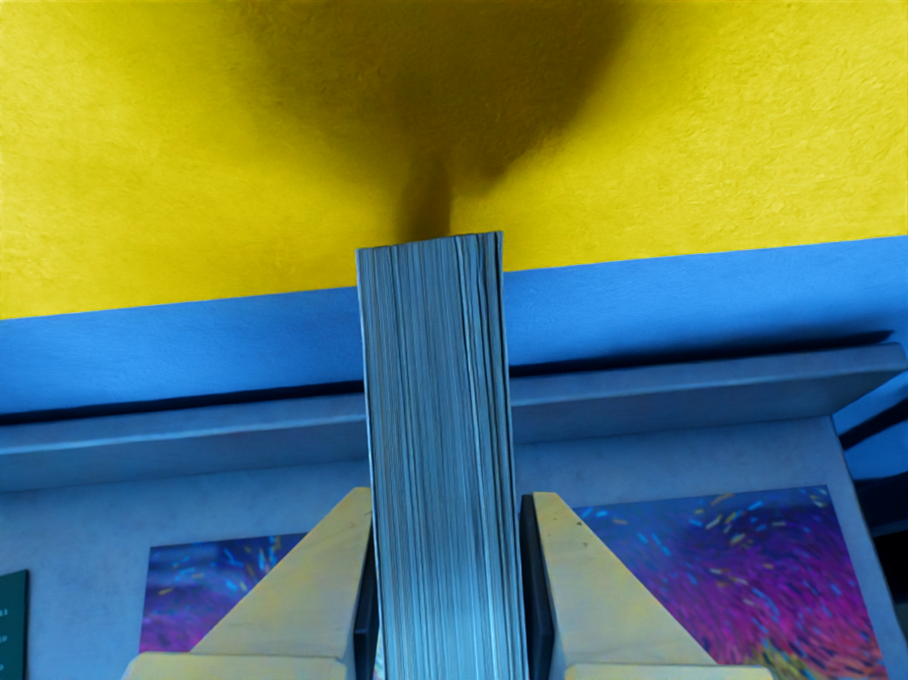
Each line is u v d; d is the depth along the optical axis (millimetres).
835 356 278
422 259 97
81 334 223
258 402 282
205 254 184
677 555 310
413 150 151
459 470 98
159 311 212
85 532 331
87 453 288
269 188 159
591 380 279
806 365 277
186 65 124
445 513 98
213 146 144
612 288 224
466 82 134
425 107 139
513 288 218
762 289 235
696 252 206
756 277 226
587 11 120
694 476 328
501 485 98
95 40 117
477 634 98
